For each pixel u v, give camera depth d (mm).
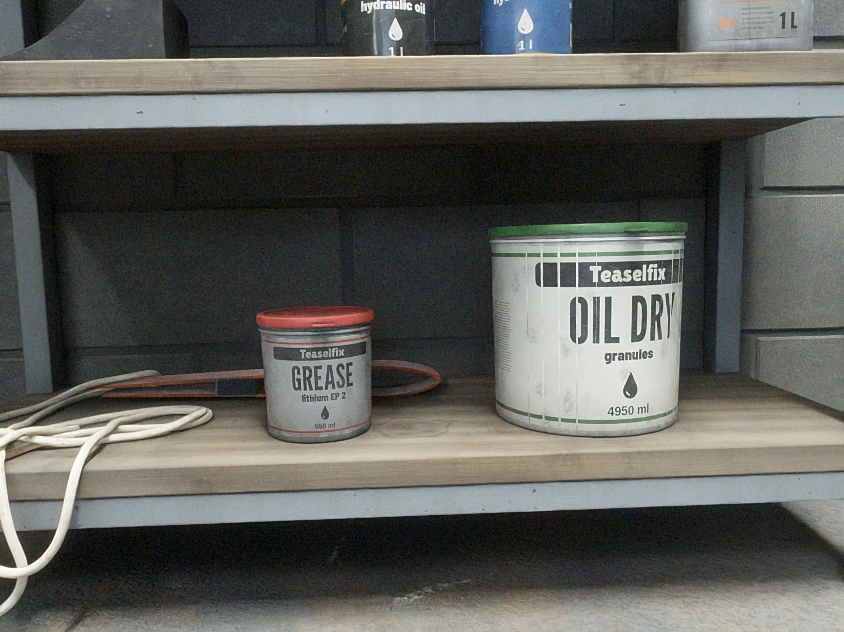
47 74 524
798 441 586
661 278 605
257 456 579
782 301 925
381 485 570
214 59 528
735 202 867
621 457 576
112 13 609
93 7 607
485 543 748
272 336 610
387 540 761
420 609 616
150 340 896
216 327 898
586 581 660
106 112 531
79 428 665
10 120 528
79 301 886
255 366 905
